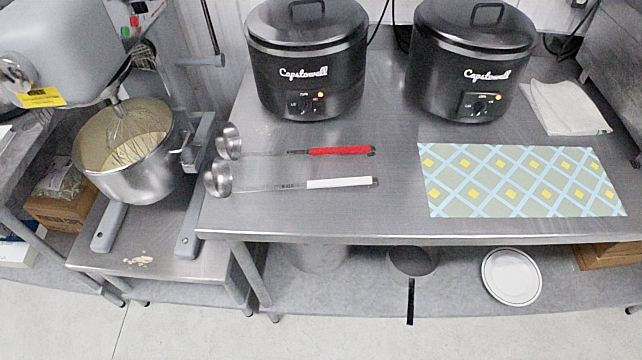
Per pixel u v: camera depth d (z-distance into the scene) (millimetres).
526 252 1338
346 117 943
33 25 547
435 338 1378
